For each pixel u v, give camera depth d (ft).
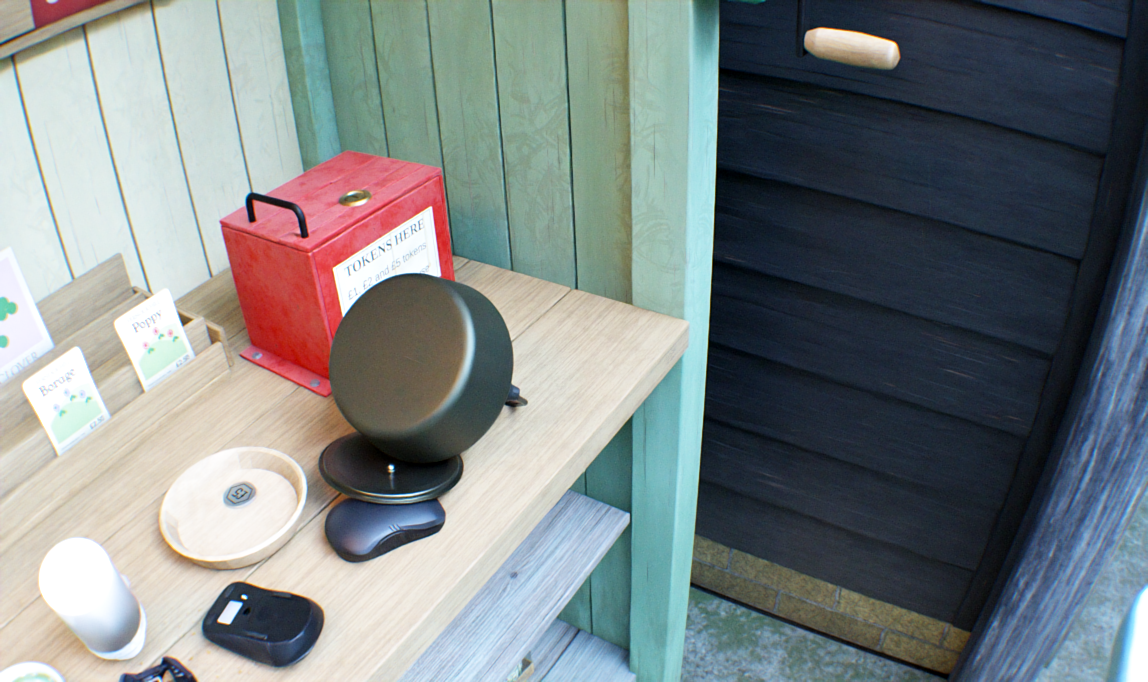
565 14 2.794
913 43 3.034
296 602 1.836
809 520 4.642
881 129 3.312
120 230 2.950
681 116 2.594
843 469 4.325
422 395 2.142
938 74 3.031
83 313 2.792
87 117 2.666
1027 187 3.048
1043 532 3.253
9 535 2.069
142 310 2.491
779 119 3.548
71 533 2.146
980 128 3.066
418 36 3.163
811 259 3.796
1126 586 4.909
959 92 3.013
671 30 2.456
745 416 4.475
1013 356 3.461
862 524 4.394
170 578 2.024
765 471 4.612
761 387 4.346
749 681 4.735
